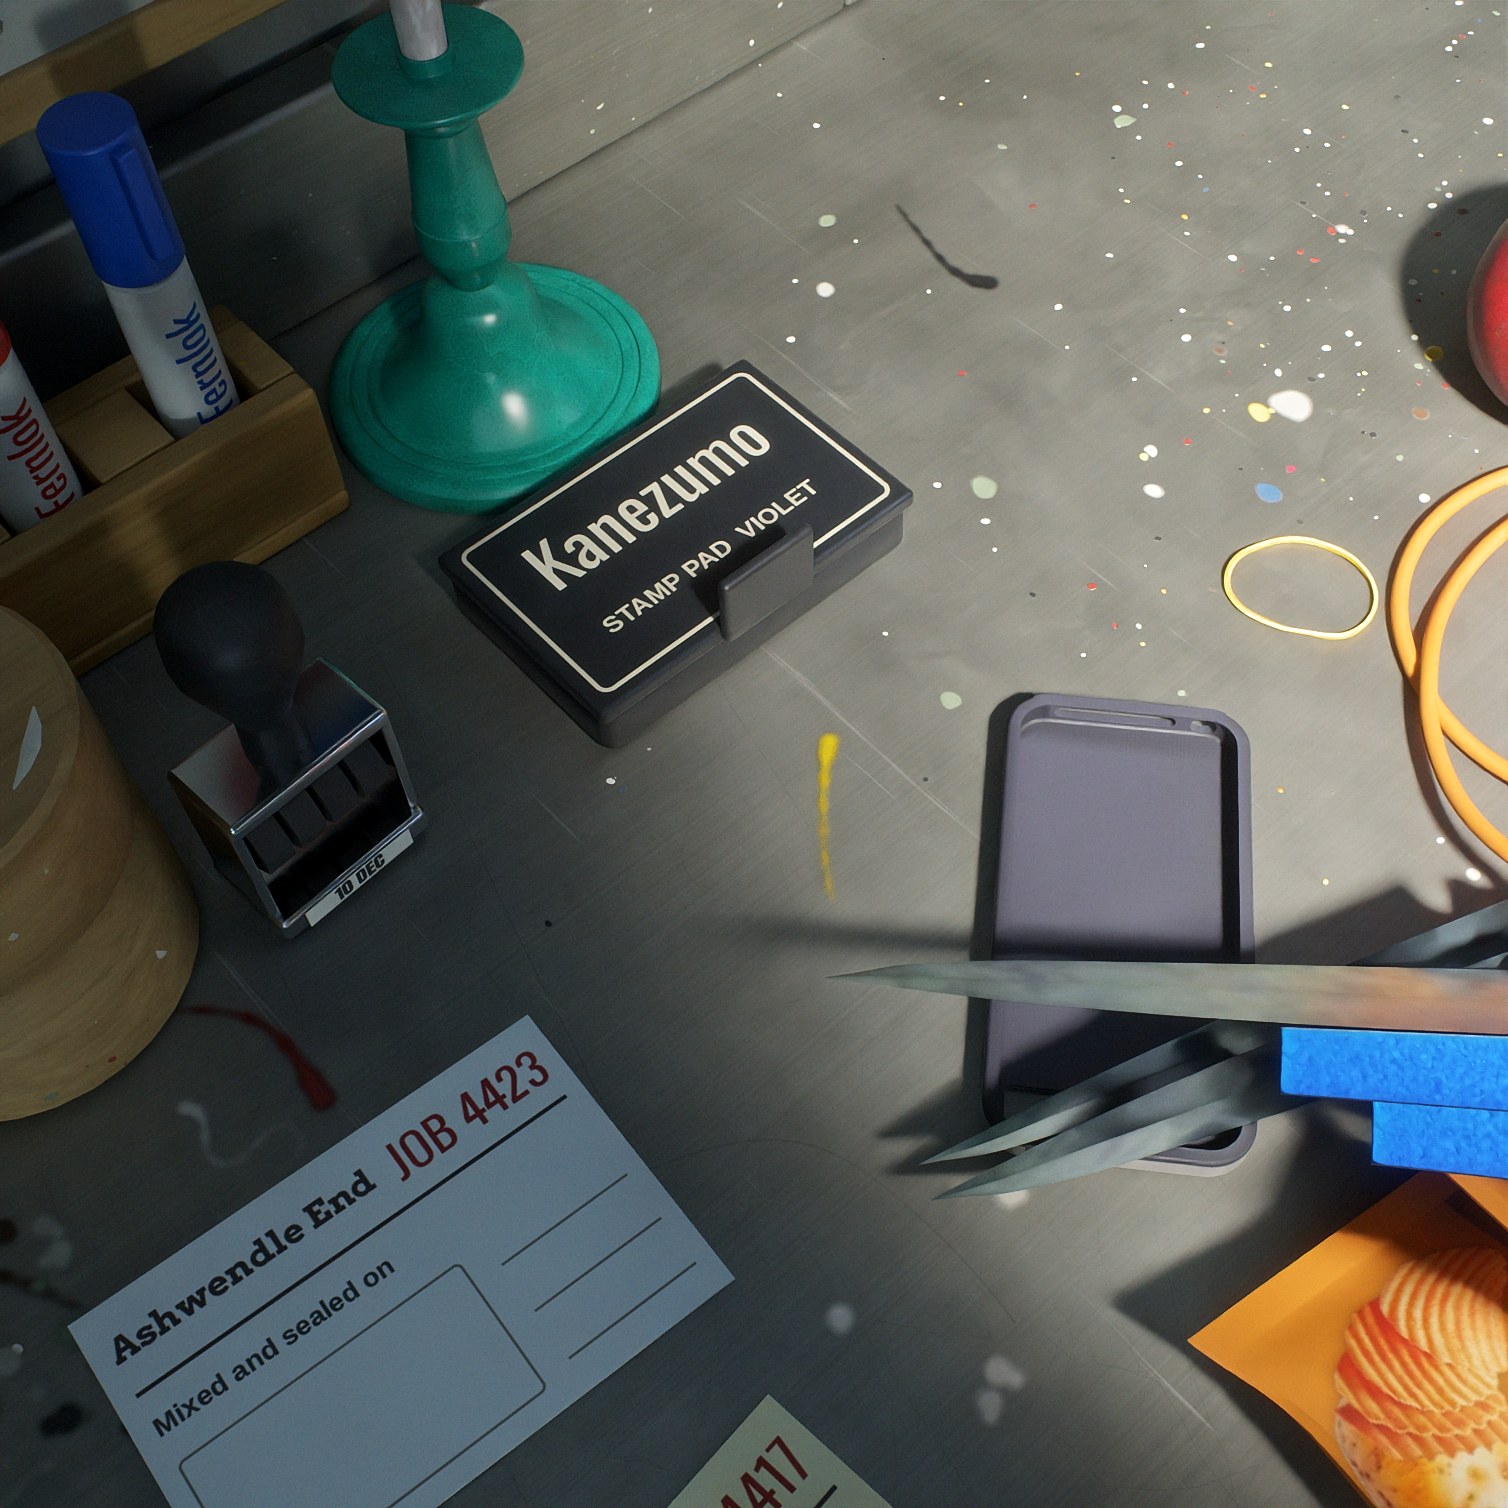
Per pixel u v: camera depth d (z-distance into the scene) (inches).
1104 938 18.65
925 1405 16.31
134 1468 16.15
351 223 23.23
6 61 18.74
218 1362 16.58
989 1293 16.83
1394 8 26.83
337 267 23.53
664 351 23.38
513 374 21.85
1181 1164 17.09
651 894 19.14
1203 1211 17.21
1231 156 25.16
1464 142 25.22
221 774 17.41
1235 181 24.89
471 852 19.46
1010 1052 17.99
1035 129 25.55
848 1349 16.59
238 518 20.88
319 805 18.33
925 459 22.31
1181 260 24.08
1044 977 15.61
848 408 22.79
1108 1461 16.02
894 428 22.59
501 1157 17.57
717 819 19.62
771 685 20.55
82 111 17.63
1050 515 21.79
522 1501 15.94
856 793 19.76
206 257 22.05
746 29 25.87
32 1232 17.28
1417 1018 15.31
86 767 15.98
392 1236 17.18
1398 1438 14.48
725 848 19.43
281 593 16.06
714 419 21.52
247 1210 17.34
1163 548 21.49
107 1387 16.48
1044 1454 16.06
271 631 15.82
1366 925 18.79
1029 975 15.64
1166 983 15.66
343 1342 16.65
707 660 20.14
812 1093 17.92
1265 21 26.73
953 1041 18.19
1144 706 19.77
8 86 18.76
